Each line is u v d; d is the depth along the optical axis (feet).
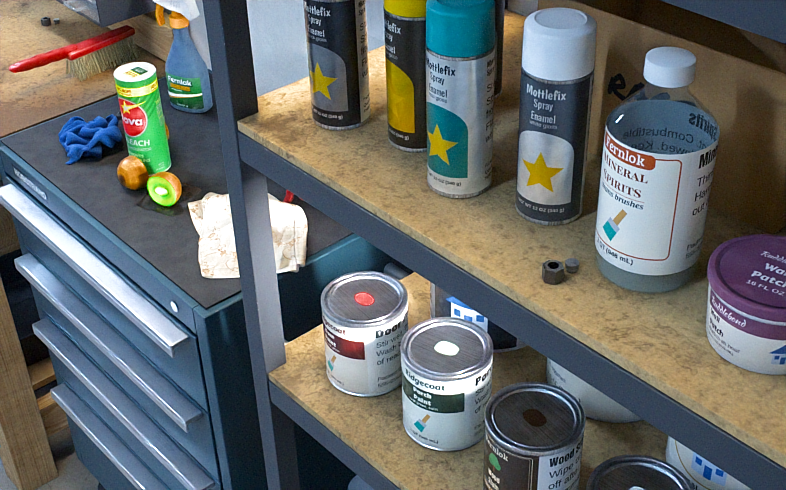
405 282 5.320
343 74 3.894
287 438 5.098
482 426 4.413
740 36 3.886
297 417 4.756
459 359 4.277
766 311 2.768
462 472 4.317
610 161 3.038
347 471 6.379
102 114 6.681
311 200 3.908
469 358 4.281
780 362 2.868
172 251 5.500
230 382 5.391
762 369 2.893
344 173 3.783
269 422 4.997
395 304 4.565
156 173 5.773
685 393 2.860
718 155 3.448
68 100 7.079
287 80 6.651
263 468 5.845
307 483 6.166
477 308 3.399
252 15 6.655
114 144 6.259
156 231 5.647
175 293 5.244
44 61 7.078
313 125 4.062
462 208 3.589
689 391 2.866
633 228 3.070
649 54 2.928
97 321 6.203
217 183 6.008
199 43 7.303
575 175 3.409
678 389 2.873
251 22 6.696
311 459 6.097
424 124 3.818
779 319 2.769
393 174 3.770
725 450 2.817
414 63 3.683
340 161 3.848
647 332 3.061
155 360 5.812
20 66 6.970
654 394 2.937
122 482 7.283
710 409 2.811
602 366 3.055
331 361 4.656
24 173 6.238
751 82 3.249
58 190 6.016
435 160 3.593
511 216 3.544
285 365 4.854
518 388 4.137
